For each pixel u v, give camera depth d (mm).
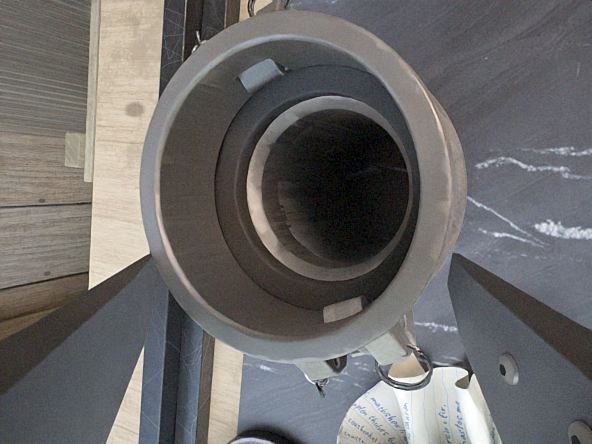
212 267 128
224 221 140
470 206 190
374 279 121
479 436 157
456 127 191
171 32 224
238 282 131
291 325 114
